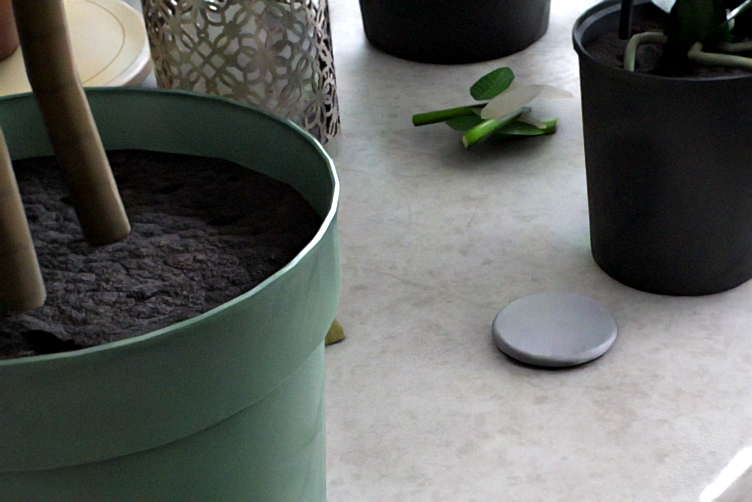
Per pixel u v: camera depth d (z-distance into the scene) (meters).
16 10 0.357
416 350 0.617
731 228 0.624
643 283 0.648
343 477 0.544
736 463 0.545
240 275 0.379
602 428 0.565
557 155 0.773
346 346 0.621
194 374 0.332
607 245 0.651
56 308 0.366
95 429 0.327
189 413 0.337
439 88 0.853
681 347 0.612
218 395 0.340
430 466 0.548
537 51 0.896
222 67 0.714
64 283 0.375
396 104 0.836
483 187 0.745
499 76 0.809
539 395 0.586
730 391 0.584
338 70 0.880
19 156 0.437
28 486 0.342
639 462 0.546
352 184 0.752
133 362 0.320
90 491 0.345
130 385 0.324
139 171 0.431
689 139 0.591
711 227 0.621
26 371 0.312
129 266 0.382
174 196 0.418
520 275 0.668
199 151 0.438
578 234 0.699
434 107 0.831
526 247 0.690
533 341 0.605
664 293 0.647
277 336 0.348
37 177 0.428
